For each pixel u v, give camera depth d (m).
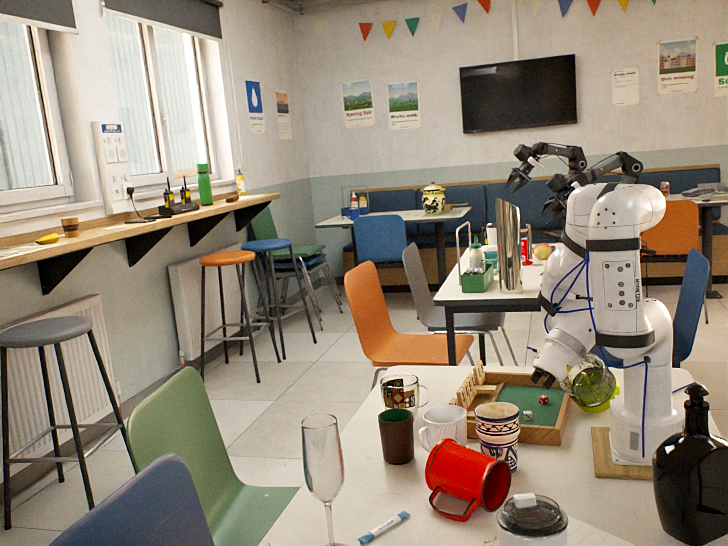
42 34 3.316
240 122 5.141
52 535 2.548
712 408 3.128
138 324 3.816
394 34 6.055
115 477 2.979
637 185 1.135
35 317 2.945
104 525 1.074
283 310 5.674
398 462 1.276
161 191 4.049
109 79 3.642
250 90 5.328
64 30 3.266
